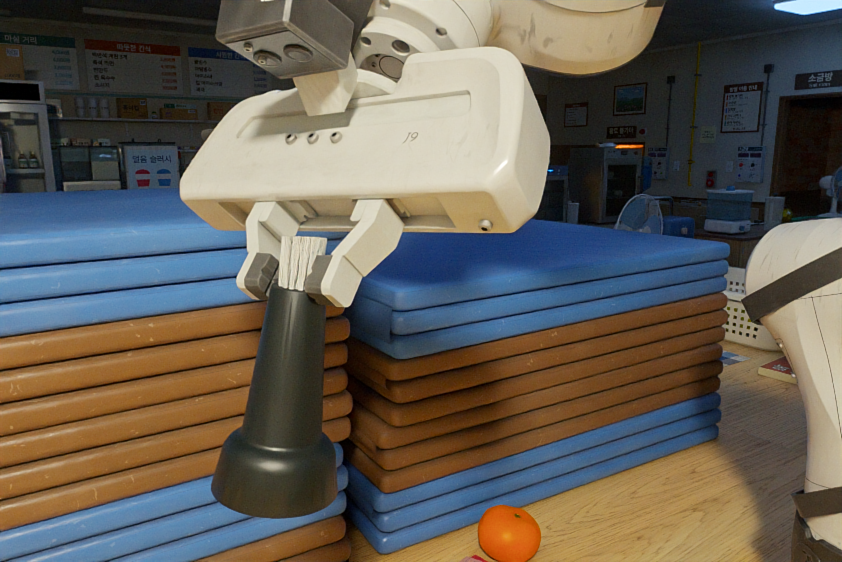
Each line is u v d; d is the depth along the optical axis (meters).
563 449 0.822
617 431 0.870
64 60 6.303
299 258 0.287
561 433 0.814
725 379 1.259
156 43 6.727
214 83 7.089
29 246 0.471
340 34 0.279
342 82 0.295
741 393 1.186
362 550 0.722
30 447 0.492
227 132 0.356
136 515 0.542
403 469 0.699
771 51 6.824
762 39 6.891
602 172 5.944
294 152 0.316
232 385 0.576
